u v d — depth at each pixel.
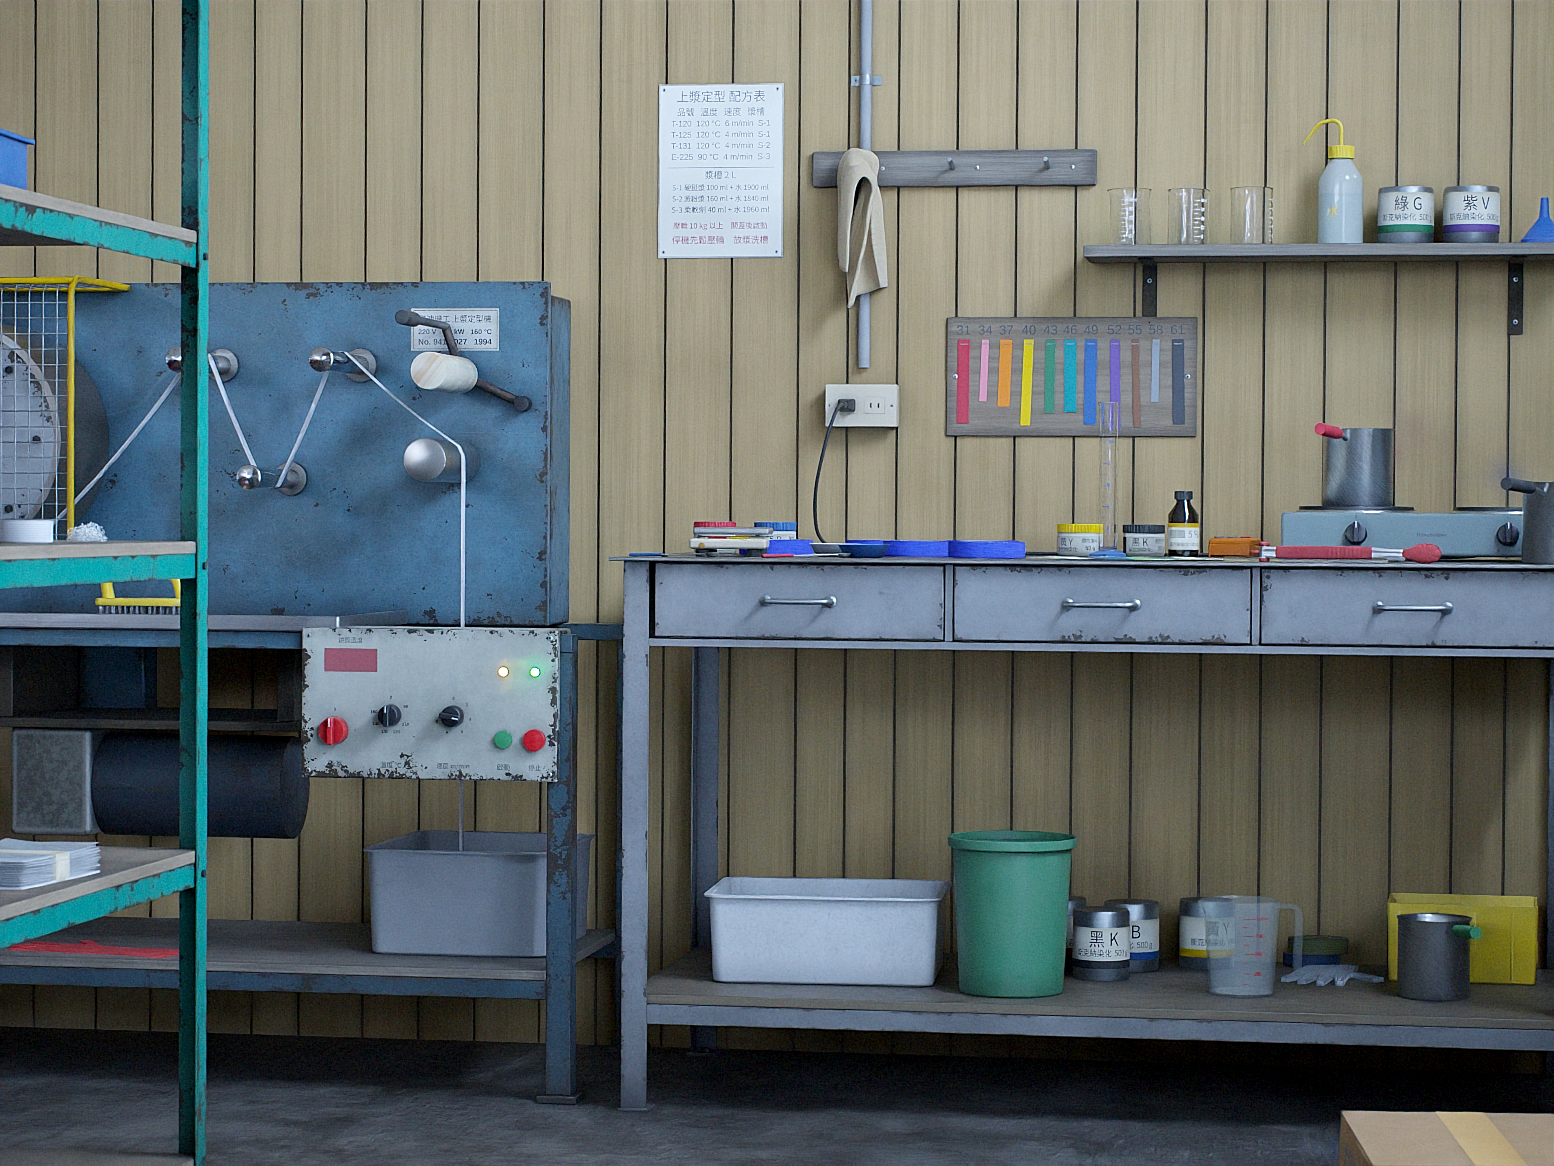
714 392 6.065
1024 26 5.968
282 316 5.967
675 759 6.089
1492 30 5.846
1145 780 5.962
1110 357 5.950
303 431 5.842
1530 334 5.846
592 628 6.026
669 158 6.067
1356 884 5.910
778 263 6.043
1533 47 5.836
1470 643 5.229
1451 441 5.870
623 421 6.092
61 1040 6.131
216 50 6.193
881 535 6.025
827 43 6.022
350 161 6.159
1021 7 5.968
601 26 6.089
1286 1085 5.736
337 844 6.188
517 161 6.112
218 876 6.224
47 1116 5.369
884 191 6.012
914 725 6.023
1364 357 5.890
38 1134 5.215
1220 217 5.923
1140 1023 5.322
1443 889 5.888
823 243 6.030
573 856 5.521
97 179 6.238
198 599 4.361
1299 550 5.294
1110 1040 5.981
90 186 6.235
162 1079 5.722
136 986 5.624
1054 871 5.432
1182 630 5.296
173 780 5.813
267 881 6.210
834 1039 6.056
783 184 6.039
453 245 6.133
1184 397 5.931
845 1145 5.168
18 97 6.252
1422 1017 5.260
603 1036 6.120
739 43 6.046
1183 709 5.950
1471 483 5.867
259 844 6.211
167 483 6.005
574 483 6.108
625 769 5.440
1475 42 5.851
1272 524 5.920
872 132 6.013
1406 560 5.603
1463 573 5.229
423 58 6.140
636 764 5.437
